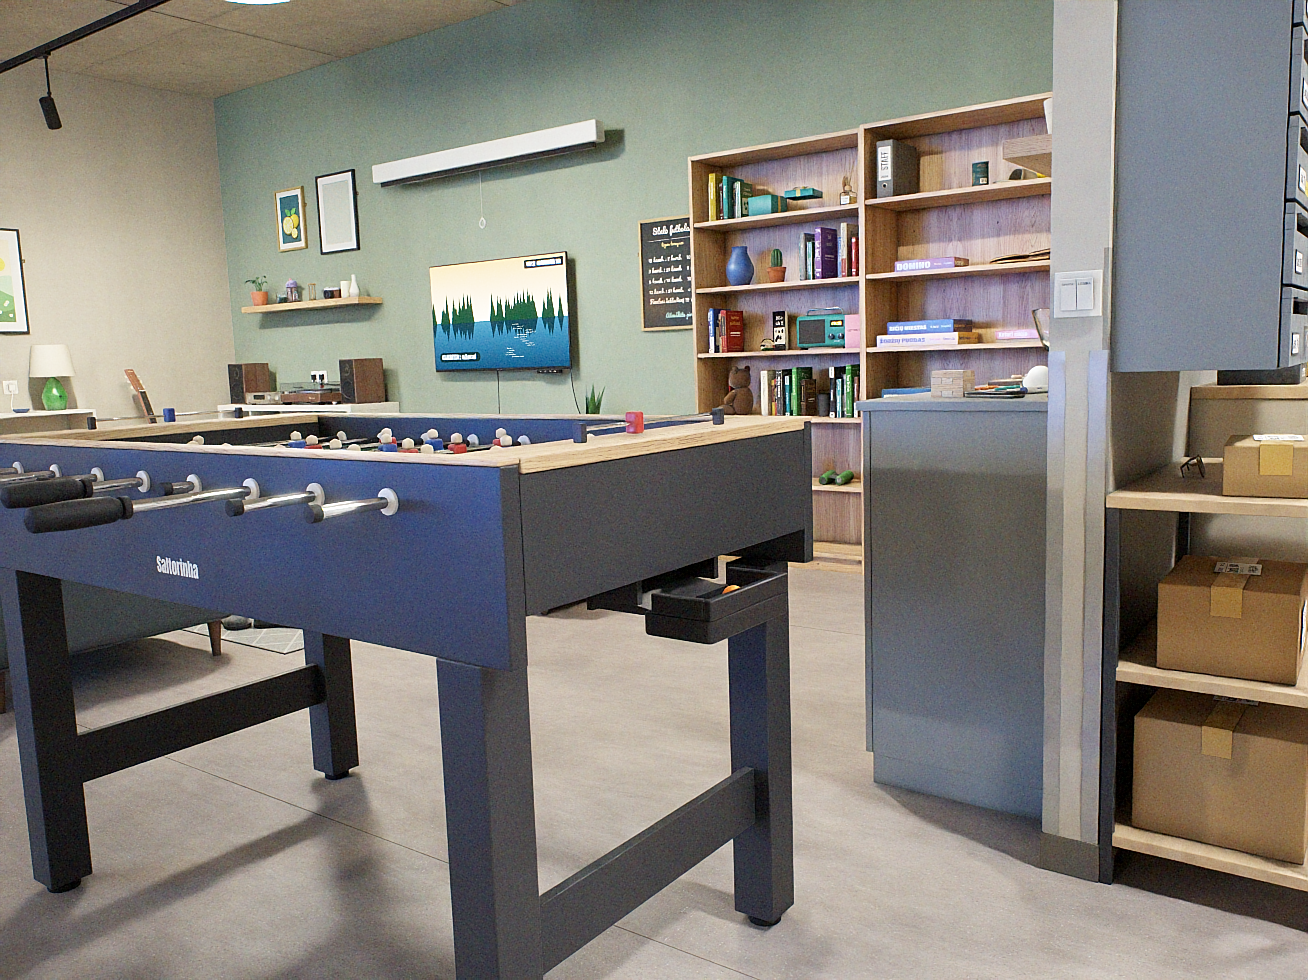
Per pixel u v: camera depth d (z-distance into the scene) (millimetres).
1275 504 1737
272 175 7442
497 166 5970
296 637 3989
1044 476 2164
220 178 7818
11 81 6665
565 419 2060
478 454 1261
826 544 5062
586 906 1475
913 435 2322
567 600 1288
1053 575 1969
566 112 5809
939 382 2408
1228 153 1735
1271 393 2411
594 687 3276
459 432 2242
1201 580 1904
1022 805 2278
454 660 1272
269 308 7320
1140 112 1805
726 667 3436
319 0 5749
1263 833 1857
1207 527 2529
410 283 6730
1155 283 1824
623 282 5720
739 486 1596
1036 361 4450
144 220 7389
